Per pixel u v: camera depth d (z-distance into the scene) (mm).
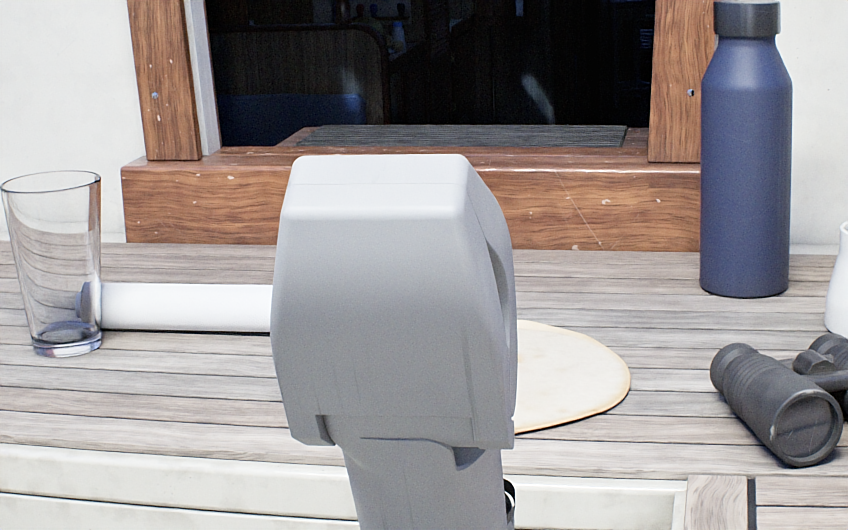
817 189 1498
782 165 1276
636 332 1223
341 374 508
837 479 906
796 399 913
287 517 997
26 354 1224
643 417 1033
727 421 1016
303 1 6210
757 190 1273
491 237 500
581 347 1183
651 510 936
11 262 1533
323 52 4719
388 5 6127
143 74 1582
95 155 1664
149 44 1572
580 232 1496
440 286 476
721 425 1009
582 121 8173
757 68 1252
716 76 1269
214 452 1006
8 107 1672
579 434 1007
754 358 1003
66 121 1661
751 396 959
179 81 1576
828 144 1484
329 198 476
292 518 995
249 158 1599
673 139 1478
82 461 1019
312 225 474
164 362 1193
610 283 1371
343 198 475
